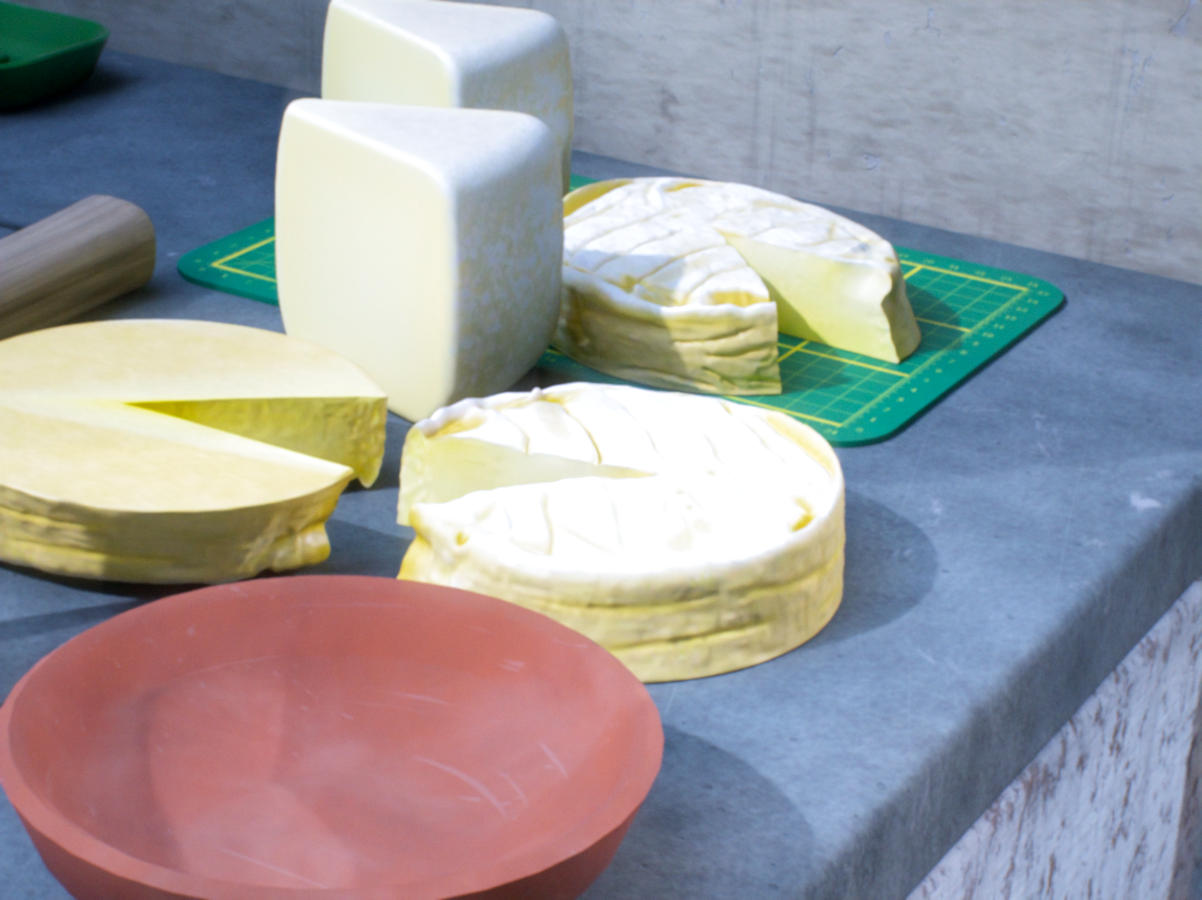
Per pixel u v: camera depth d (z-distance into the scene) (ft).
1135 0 3.144
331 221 2.712
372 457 2.542
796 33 3.381
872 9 3.319
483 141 2.646
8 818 1.999
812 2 3.357
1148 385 2.890
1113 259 3.262
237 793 1.989
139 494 2.282
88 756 1.930
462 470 2.452
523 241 2.662
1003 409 2.811
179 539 2.293
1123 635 2.547
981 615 2.373
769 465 2.402
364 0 3.093
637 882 1.956
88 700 1.956
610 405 2.521
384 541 2.459
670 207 3.036
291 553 2.363
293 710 2.043
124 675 1.991
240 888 1.678
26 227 3.179
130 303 2.986
